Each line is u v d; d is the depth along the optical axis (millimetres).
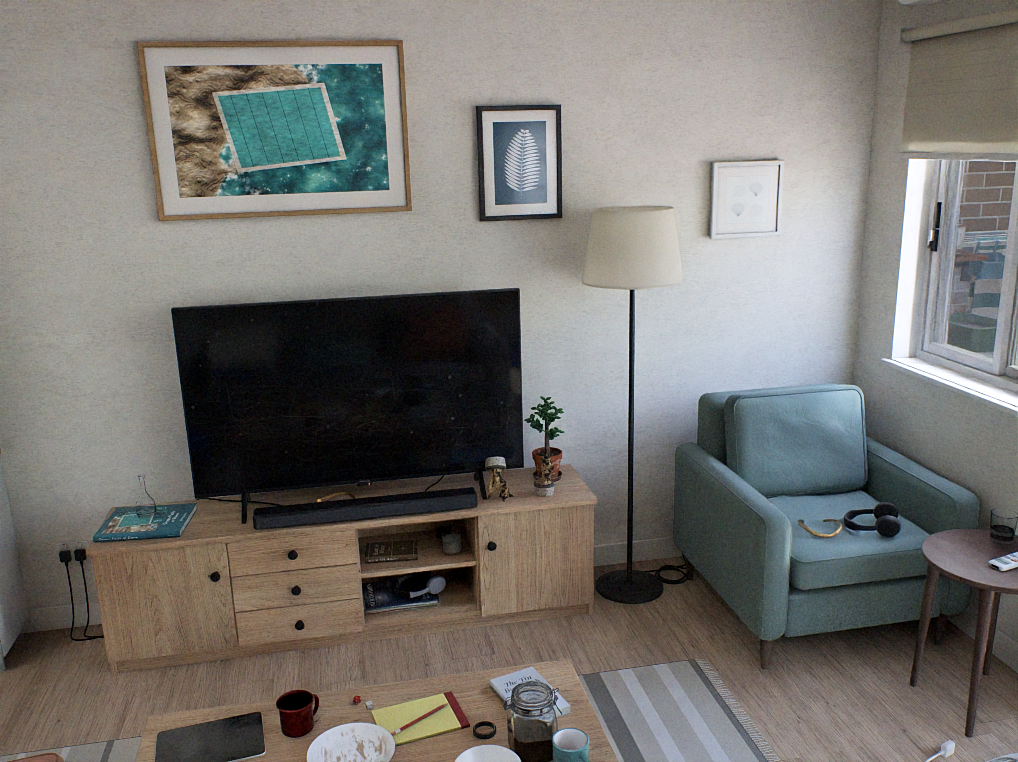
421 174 3376
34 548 3446
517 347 3381
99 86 3090
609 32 3380
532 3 3300
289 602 3251
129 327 3310
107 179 3169
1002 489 3107
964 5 3109
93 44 3055
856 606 3099
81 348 3295
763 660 3134
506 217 3444
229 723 2221
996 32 2957
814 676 3094
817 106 3613
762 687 3040
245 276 3345
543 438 3744
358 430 3341
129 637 3166
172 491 3495
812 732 2806
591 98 3429
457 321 3310
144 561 3108
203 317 3129
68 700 3070
